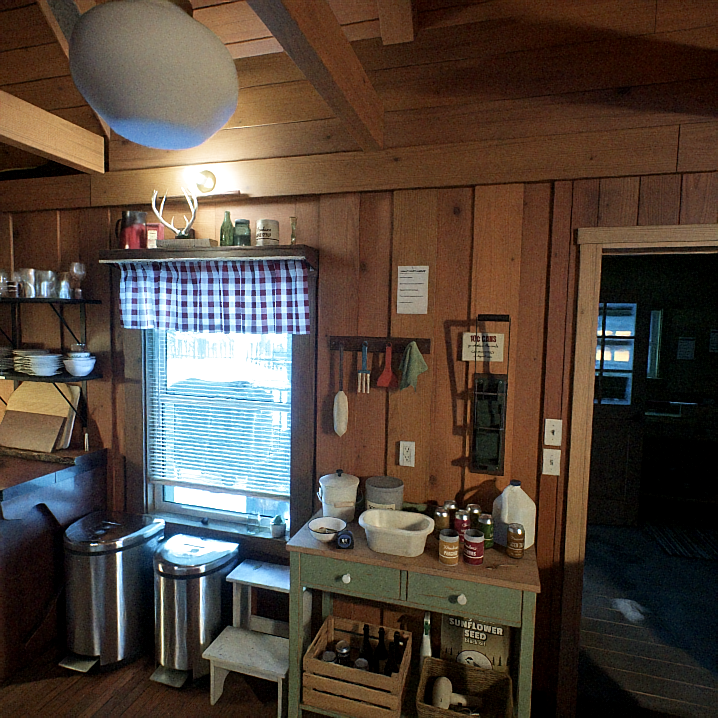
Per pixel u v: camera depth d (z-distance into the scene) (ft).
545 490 6.754
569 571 6.672
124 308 8.358
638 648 8.396
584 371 6.452
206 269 7.747
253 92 7.625
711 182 5.956
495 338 6.791
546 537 6.791
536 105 6.465
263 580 7.344
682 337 15.112
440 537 5.922
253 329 7.610
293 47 4.374
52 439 8.567
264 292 7.507
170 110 2.456
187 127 2.575
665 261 15.122
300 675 6.519
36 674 7.505
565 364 6.573
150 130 2.578
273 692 7.245
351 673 6.233
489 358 6.832
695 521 13.930
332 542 6.397
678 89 5.991
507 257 6.697
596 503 13.544
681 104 5.993
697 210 6.018
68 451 8.616
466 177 6.689
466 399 7.043
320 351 7.587
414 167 6.884
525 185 6.624
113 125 2.574
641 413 13.183
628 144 6.100
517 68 6.502
